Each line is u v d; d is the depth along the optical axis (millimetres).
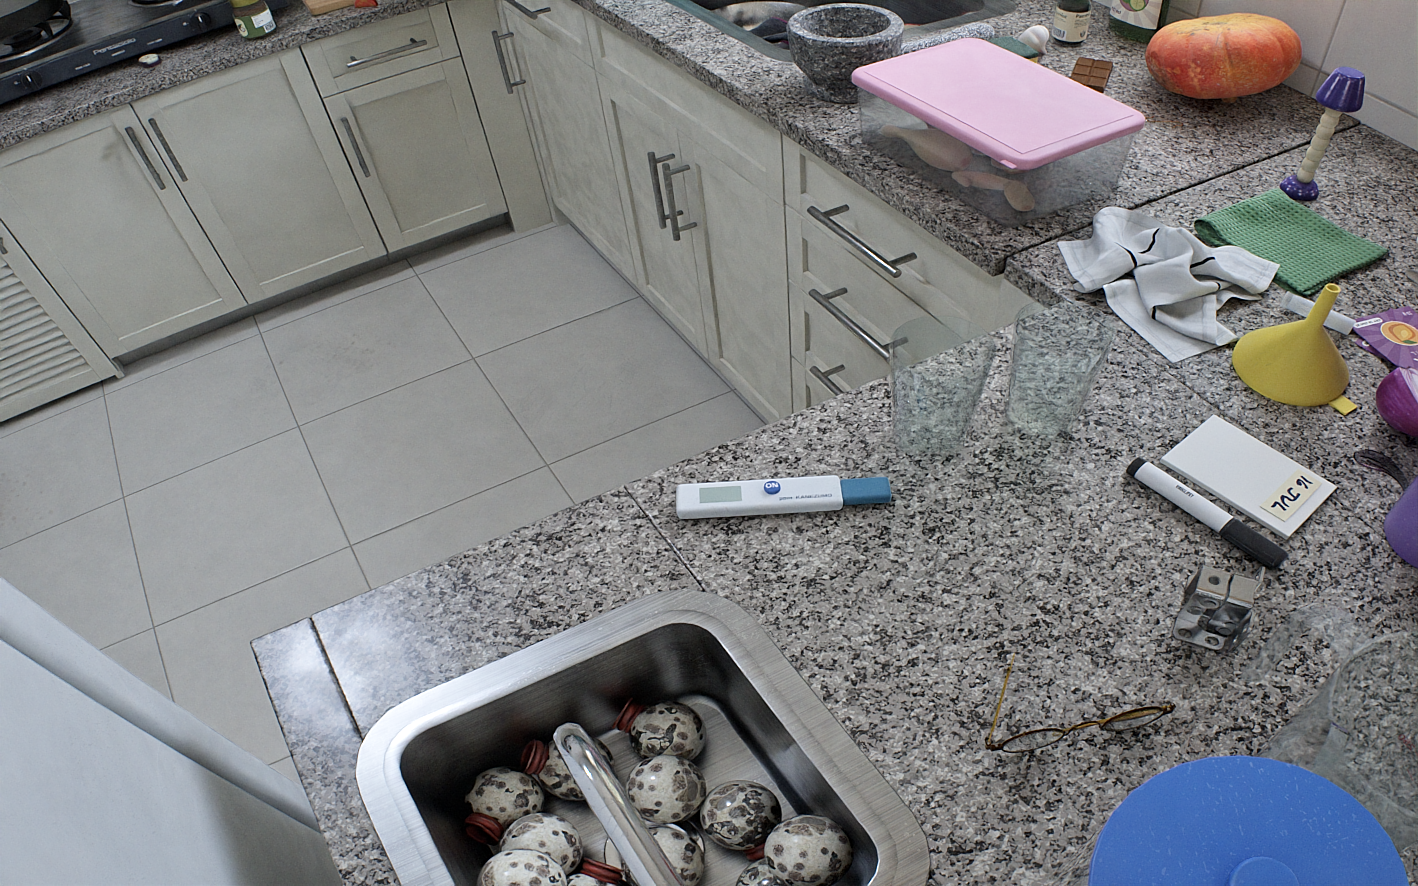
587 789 257
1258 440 725
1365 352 792
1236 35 993
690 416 1941
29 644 515
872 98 1138
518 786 663
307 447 1961
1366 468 704
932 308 1109
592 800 254
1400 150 1017
